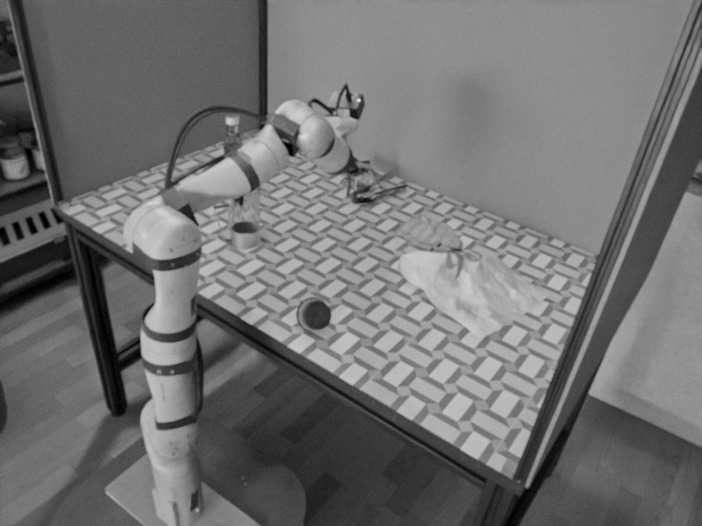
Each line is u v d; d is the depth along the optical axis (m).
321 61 1.718
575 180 1.416
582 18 1.255
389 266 1.353
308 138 1.004
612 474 1.842
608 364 1.920
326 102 1.772
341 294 1.253
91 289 1.587
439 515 1.683
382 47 1.578
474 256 1.302
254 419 1.918
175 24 1.538
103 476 1.367
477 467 0.938
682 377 1.784
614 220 0.638
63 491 1.653
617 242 0.647
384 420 1.055
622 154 1.325
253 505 1.337
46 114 1.352
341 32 1.635
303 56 1.750
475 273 1.290
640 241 0.759
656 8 1.166
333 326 1.167
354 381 1.049
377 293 1.266
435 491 1.747
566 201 1.452
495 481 0.927
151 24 1.481
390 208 1.578
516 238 1.500
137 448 1.438
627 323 1.820
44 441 1.784
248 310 1.187
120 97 1.493
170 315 0.939
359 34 1.603
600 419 2.028
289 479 1.400
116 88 1.473
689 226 1.590
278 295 1.234
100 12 1.360
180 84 1.629
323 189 1.639
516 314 1.239
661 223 0.990
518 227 1.547
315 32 1.687
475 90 1.472
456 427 0.980
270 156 0.975
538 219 1.518
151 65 1.529
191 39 1.599
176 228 0.865
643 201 0.611
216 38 1.667
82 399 1.929
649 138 0.582
